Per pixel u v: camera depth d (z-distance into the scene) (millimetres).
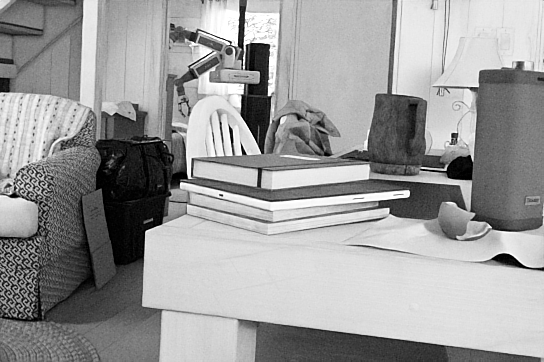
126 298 3015
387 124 1509
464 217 769
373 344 1300
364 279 701
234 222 804
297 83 3132
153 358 2347
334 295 709
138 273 3443
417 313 691
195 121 1153
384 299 698
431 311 688
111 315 2775
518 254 721
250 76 4933
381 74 3046
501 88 868
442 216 787
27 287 2641
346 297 706
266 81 5172
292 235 772
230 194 827
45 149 3216
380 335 700
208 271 739
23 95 3309
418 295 690
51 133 3225
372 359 1223
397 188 927
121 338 2522
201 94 7855
